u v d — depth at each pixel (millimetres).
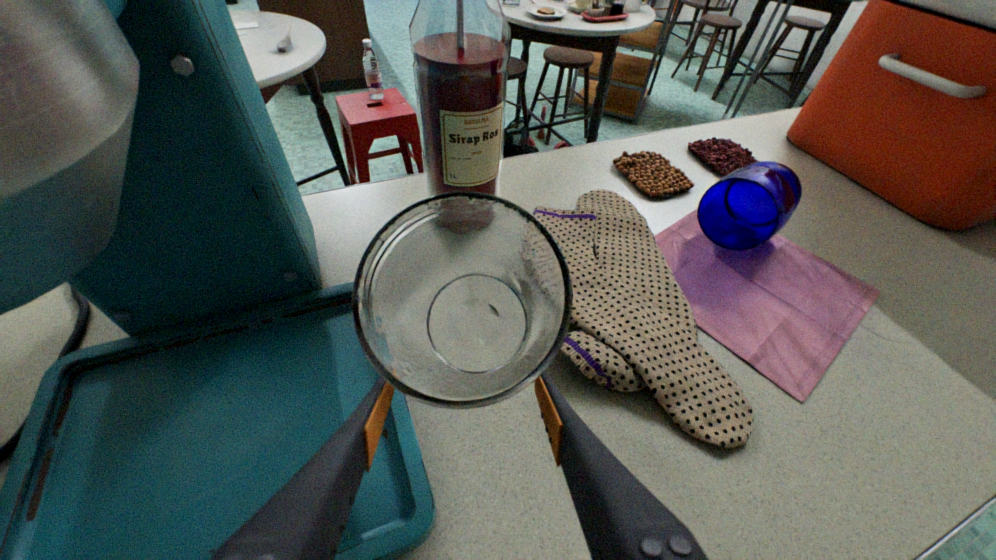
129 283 270
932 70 463
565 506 270
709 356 344
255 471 250
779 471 292
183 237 262
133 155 217
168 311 298
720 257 445
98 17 104
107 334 340
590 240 440
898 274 444
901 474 295
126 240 249
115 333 341
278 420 273
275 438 265
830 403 332
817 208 522
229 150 235
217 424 269
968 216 483
